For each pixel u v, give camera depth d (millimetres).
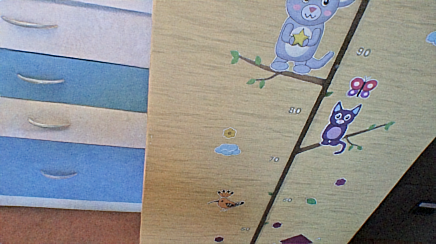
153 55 335
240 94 376
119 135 836
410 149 464
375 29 337
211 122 401
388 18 330
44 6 614
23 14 620
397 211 1113
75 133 820
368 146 452
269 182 486
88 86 735
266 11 315
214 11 311
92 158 881
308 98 389
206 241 580
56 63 692
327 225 578
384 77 378
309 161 463
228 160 448
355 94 389
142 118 806
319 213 551
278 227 567
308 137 431
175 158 437
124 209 1105
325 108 401
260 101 385
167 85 360
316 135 430
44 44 662
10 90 725
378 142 449
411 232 1211
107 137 837
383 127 431
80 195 977
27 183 925
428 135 448
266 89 375
